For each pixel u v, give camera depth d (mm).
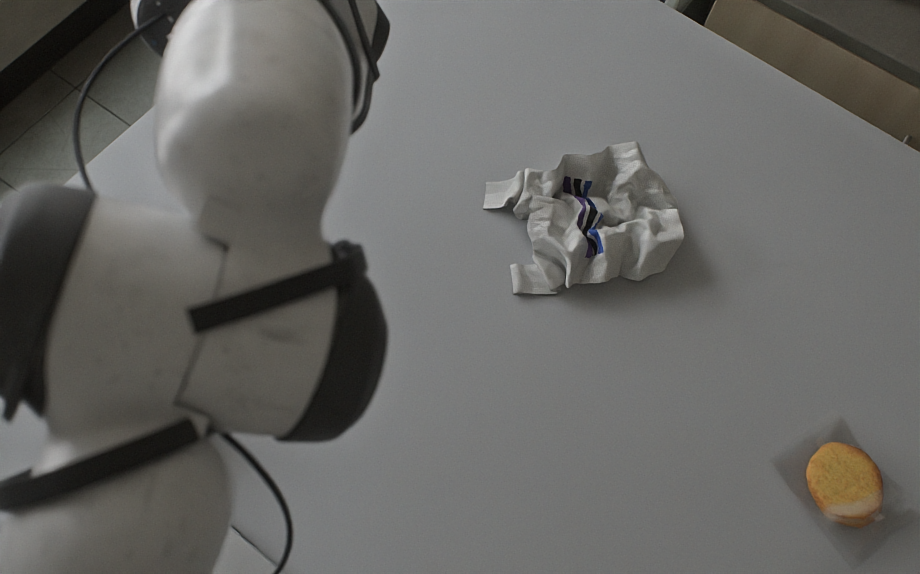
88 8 2233
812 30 1309
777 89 1173
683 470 957
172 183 395
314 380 406
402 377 992
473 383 991
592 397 988
